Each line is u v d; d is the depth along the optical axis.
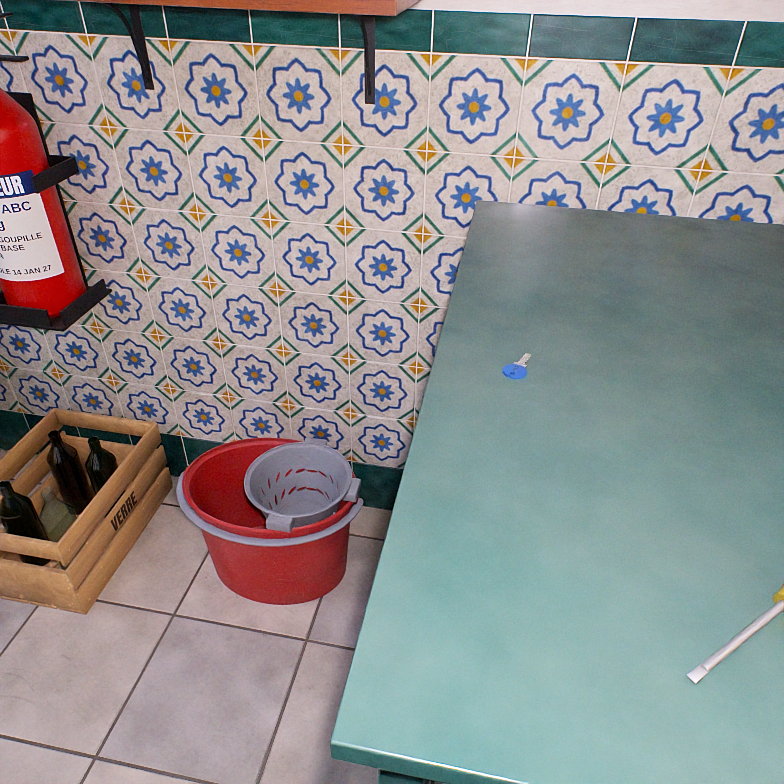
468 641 0.422
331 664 1.312
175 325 1.443
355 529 1.602
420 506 0.519
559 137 1.059
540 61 1.001
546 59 1.001
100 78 1.153
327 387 1.460
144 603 1.421
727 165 1.035
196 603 1.423
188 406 1.581
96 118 1.198
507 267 0.883
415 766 0.365
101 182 1.273
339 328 1.361
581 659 0.413
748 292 0.832
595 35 0.968
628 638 0.426
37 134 1.169
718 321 0.770
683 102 0.996
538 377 0.669
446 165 1.121
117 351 1.522
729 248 0.945
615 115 1.027
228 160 1.194
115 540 1.471
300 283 1.316
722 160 1.032
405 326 1.326
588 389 0.653
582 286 0.839
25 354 1.587
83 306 1.330
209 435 1.626
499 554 0.481
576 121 1.040
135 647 1.336
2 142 1.109
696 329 0.754
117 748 1.175
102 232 1.340
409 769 0.369
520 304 0.797
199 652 1.329
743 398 0.645
